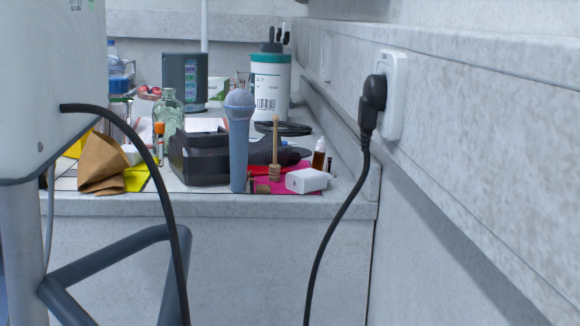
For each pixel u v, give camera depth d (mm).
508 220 296
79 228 806
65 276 483
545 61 263
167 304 438
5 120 312
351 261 856
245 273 847
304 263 850
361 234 846
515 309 407
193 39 2577
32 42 323
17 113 315
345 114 1131
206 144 856
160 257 828
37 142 334
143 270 831
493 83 318
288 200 814
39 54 336
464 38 362
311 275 590
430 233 597
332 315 878
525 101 281
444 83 397
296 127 1299
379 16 855
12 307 461
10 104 311
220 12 2615
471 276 487
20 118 317
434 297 580
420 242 630
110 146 825
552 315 252
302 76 1924
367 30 659
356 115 714
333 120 1175
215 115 1449
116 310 845
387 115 512
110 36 2602
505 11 434
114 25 2531
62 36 385
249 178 873
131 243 554
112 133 994
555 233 251
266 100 1362
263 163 953
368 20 933
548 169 258
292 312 871
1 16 298
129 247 551
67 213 788
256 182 888
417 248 641
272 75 1346
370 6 920
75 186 828
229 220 822
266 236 833
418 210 640
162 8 2588
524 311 394
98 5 497
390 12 788
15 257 448
